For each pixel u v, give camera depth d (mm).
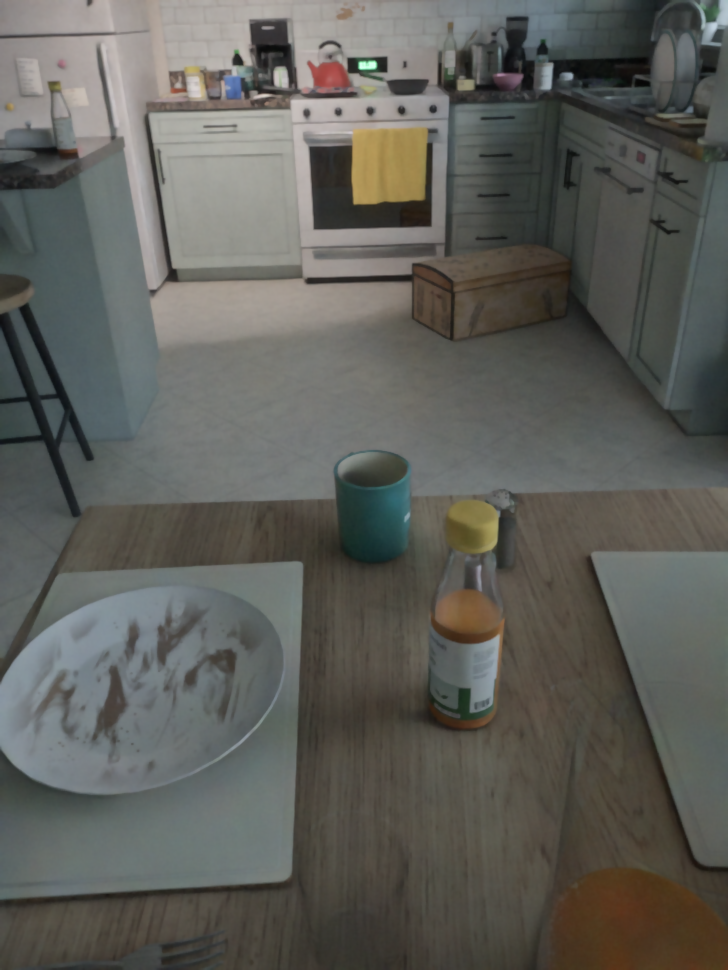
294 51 4213
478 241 4161
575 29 4178
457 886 528
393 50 4145
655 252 2647
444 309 3429
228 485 2443
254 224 4098
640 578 796
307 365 3261
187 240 4135
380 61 4169
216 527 905
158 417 2872
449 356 3307
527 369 3167
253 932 505
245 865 538
